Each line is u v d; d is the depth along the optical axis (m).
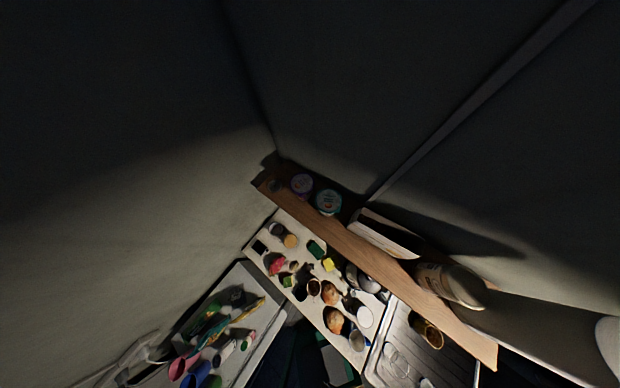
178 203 0.408
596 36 0.103
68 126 0.210
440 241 0.411
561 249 0.226
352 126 0.295
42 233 0.241
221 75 0.331
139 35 0.218
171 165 0.344
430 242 0.448
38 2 0.157
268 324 0.727
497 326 0.275
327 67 0.236
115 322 0.444
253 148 0.533
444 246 0.417
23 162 0.197
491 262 0.346
